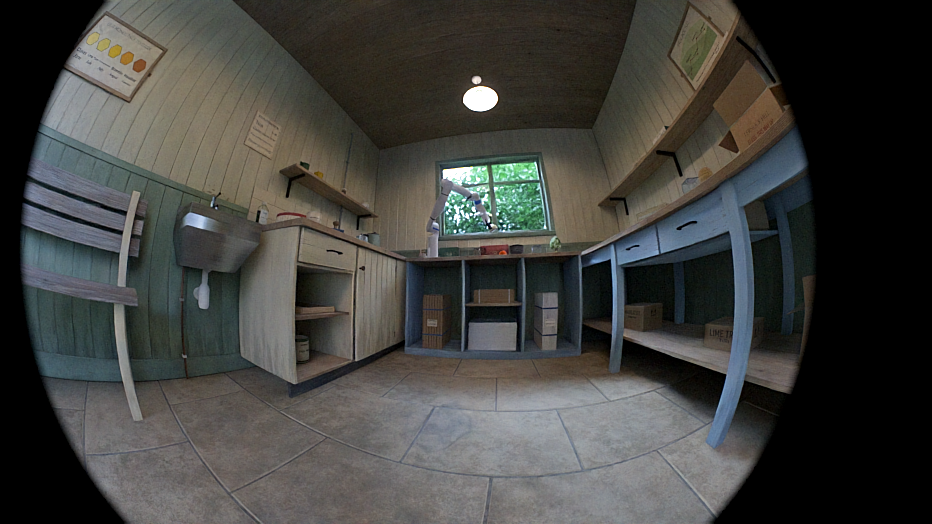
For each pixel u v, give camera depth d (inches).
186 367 25.44
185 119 25.91
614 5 21.12
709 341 13.34
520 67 58.55
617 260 40.93
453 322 89.30
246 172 45.21
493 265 88.16
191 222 23.56
